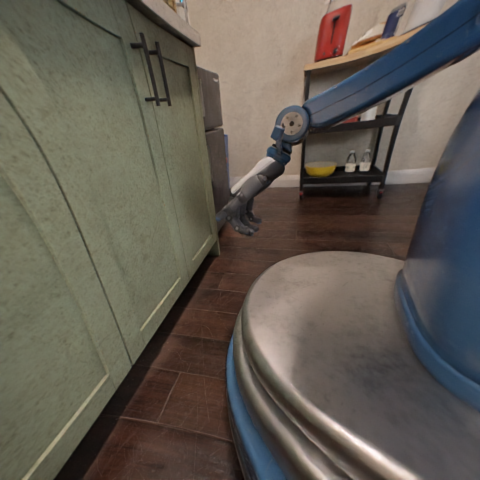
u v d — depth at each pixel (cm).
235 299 101.1
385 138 207.1
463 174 36.4
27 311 42.1
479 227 32.6
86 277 50.4
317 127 58.2
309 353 44.9
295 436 40.6
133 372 76.3
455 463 34.6
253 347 47.4
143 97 66.2
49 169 43.1
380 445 34.5
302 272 66.7
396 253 122.7
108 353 57.5
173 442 60.6
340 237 141.4
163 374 74.7
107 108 55.7
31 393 45.1
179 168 87.6
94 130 52.4
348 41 188.6
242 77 210.7
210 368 75.0
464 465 34.6
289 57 198.3
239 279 112.9
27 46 43.7
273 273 67.2
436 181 43.6
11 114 39.6
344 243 135.0
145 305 71.3
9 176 38.7
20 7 44.4
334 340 47.0
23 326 42.0
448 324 37.8
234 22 198.2
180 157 88.0
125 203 61.5
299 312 53.8
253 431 48.6
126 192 61.7
